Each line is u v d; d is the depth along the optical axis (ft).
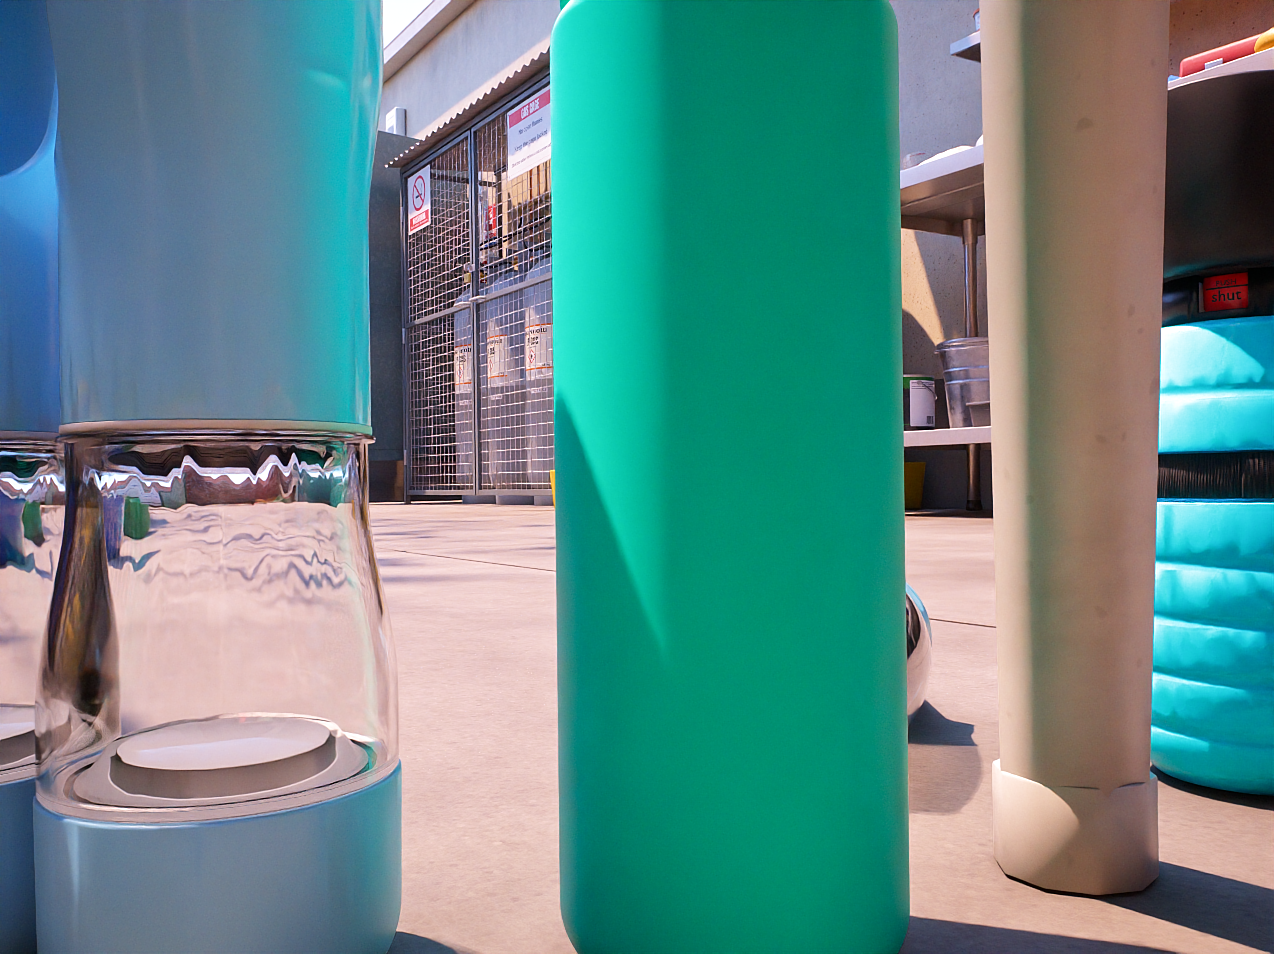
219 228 0.664
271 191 0.679
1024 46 0.781
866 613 0.691
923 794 1.183
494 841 1.048
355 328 0.736
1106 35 0.757
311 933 0.672
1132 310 0.806
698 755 0.666
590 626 0.708
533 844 1.038
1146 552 0.856
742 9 0.665
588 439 0.708
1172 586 1.155
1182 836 1.034
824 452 0.674
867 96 0.698
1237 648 1.112
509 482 17.389
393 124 24.901
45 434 0.778
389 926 0.736
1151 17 0.767
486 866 0.980
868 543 0.693
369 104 0.758
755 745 0.662
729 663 0.663
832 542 0.676
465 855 1.010
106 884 0.643
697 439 0.666
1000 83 0.806
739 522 0.663
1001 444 0.872
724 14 0.665
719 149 0.665
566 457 0.734
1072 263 0.798
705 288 0.666
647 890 0.678
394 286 20.306
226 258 0.665
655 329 0.675
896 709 0.718
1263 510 1.099
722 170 0.665
